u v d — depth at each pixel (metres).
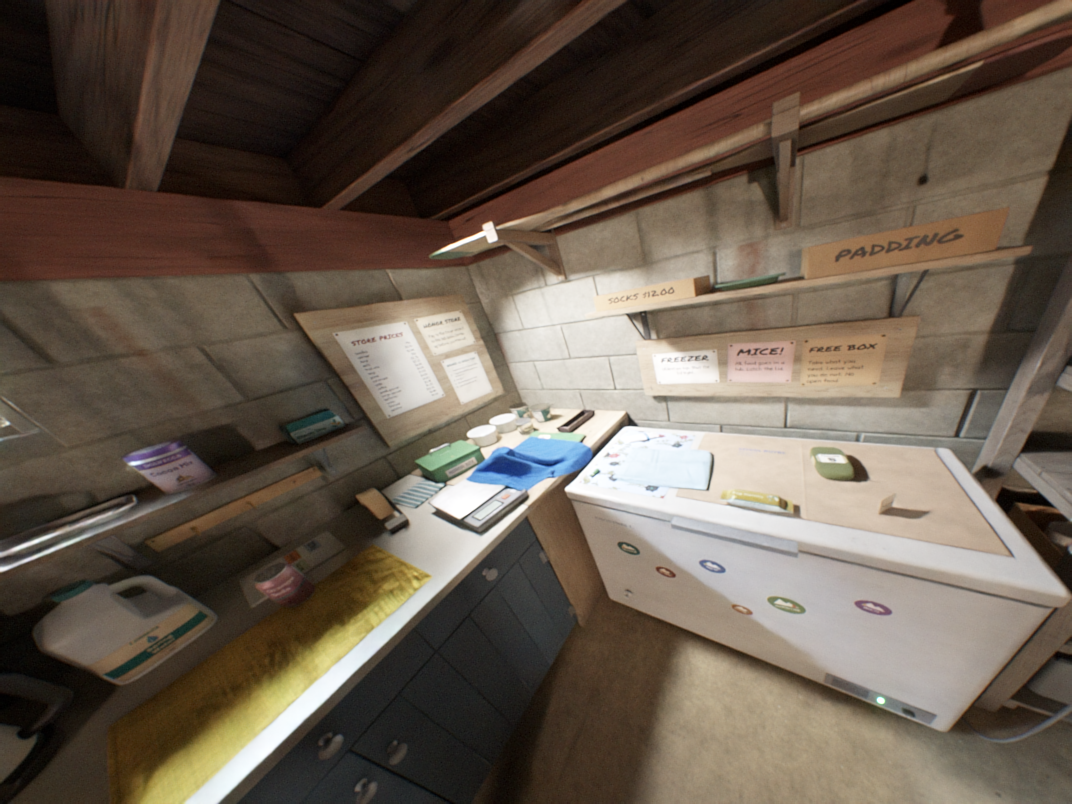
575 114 0.861
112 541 0.698
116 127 0.571
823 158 0.747
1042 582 0.518
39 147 0.644
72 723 0.550
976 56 0.587
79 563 0.669
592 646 1.201
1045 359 0.703
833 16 0.589
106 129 0.593
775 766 0.834
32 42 0.516
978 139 0.636
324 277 1.000
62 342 0.643
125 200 0.695
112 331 0.690
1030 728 0.816
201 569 0.812
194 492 0.668
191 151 0.806
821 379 0.980
